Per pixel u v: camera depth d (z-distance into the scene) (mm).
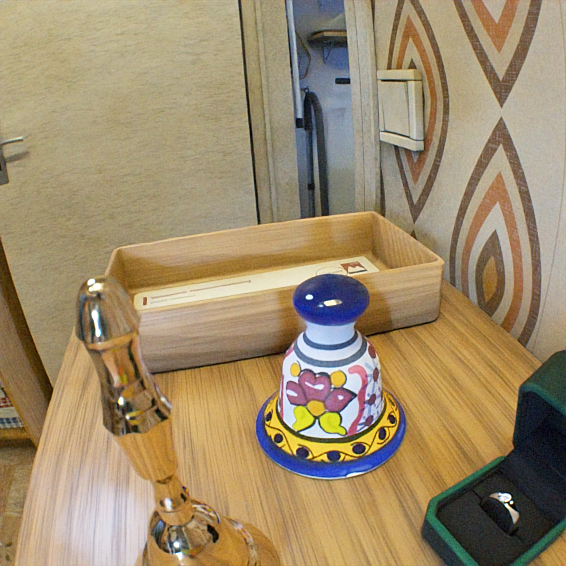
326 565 155
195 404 260
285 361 215
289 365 210
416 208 421
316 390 198
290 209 1455
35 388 1420
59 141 1136
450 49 294
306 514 182
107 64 1078
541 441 166
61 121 1112
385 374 271
